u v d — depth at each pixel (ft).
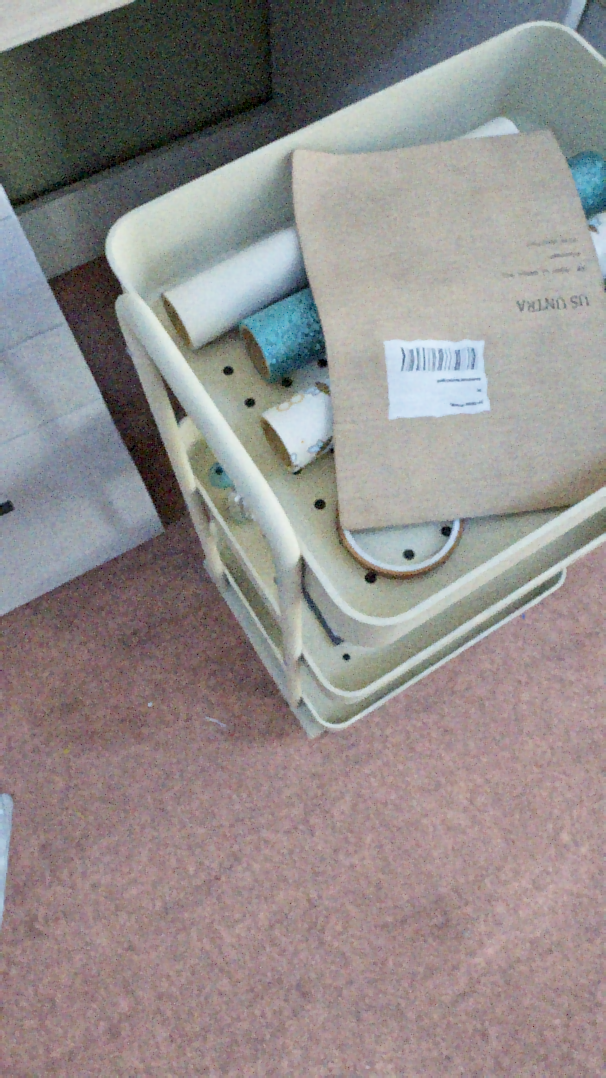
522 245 1.816
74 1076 3.312
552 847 3.621
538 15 2.288
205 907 3.534
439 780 3.721
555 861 3.601
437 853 3.612
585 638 3.953
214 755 3.758
